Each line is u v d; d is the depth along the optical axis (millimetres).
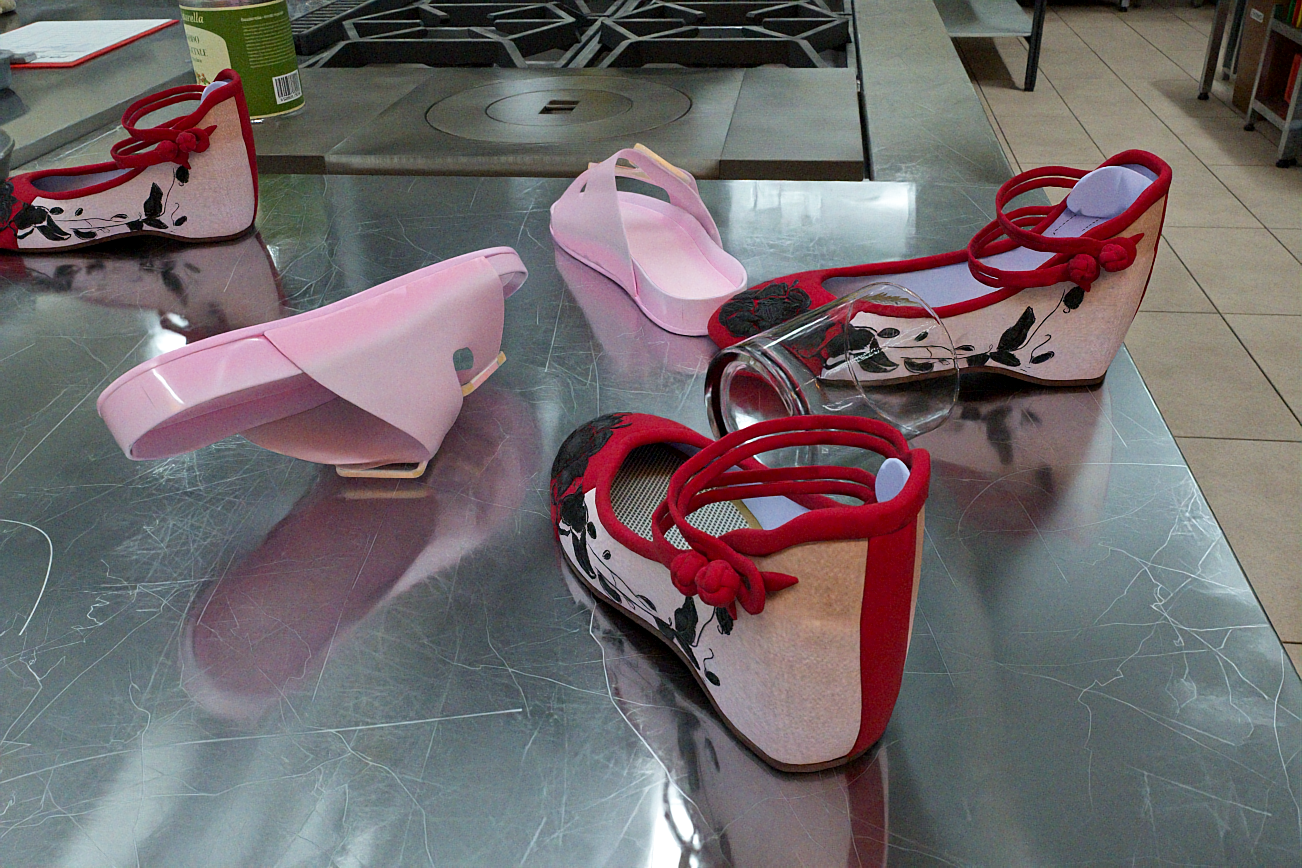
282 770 385
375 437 561
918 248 797
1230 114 4352
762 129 1052
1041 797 366
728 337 634
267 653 438
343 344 512
